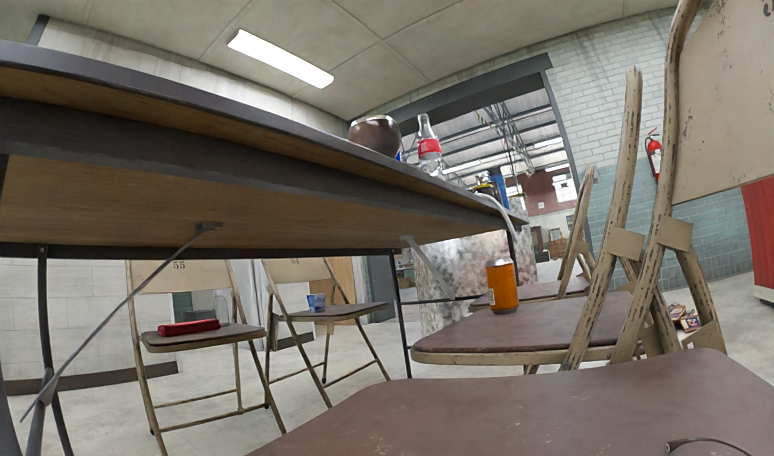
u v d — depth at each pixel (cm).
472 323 61.7
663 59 206.1
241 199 44.3
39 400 23.2
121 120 17.8
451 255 190.7
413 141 1442.0
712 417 10.0
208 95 20.7
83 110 15.2
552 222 1653.9
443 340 51.2
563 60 268.9
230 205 46.4
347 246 128.9
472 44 288.8
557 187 1665.2
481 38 279.1
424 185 51.2
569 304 59.3
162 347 67.4
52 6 113.8
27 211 27.6
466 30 266.6
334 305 160.1
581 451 13.4
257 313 275.4
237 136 25.7
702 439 7.4
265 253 102.3
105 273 163.2
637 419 14.1
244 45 237.4
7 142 10.3
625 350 25.0
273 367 210.9
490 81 315.8
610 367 23.6
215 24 209.5
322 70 308.4
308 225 72.3
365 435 21.4
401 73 333.5
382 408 26.5
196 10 187.8
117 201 34.1
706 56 16.1
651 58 213.8
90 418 92.8
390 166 41.1
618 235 28.7
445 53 302.6
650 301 24.6
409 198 52.0
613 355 26.2
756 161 10.3
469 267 189.1
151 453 77.4
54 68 10.8
